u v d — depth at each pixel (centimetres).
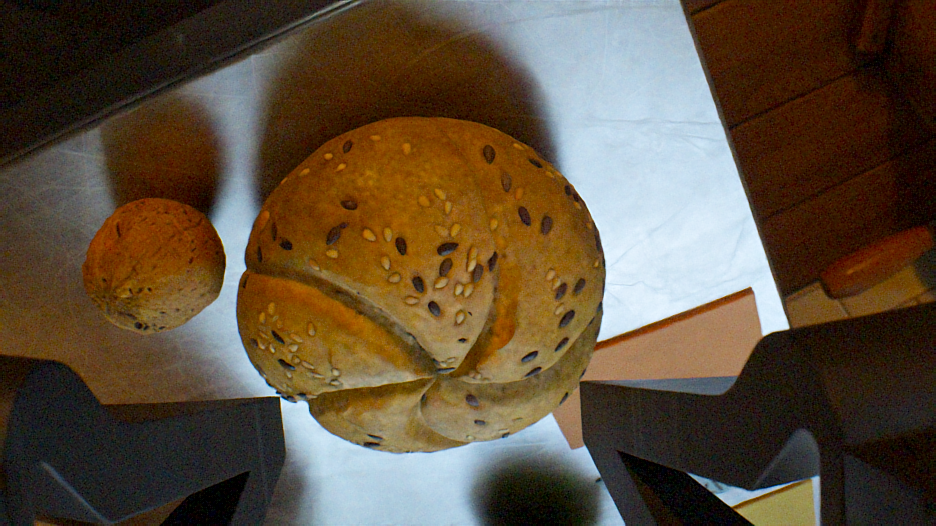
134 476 6.5
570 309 19.3
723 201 25.1
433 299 17.5
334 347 17.6
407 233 17.3
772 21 76.7
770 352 6.9
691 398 8.4
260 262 18.2
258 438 10.2
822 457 6.0
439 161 18.2
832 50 79.9
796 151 84.5
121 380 22.8
